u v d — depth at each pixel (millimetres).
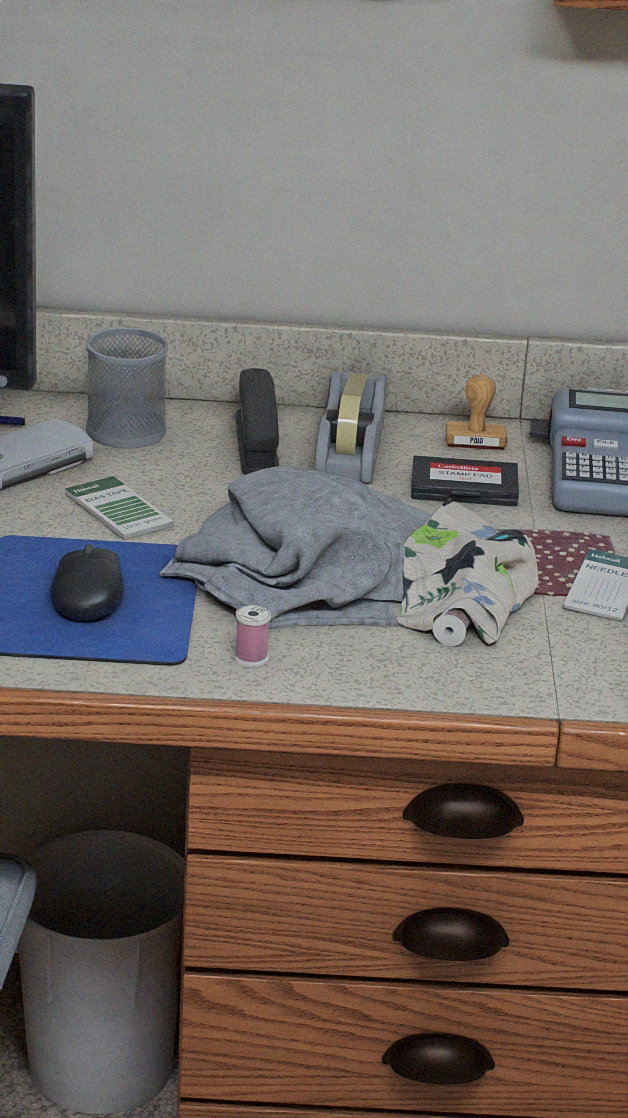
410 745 1884
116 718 1878
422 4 2215
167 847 2543
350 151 2288
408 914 2006
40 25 2233
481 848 1970
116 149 2292
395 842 1969
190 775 1941
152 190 2312
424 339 2364
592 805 1946
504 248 2333
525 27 2224
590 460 2241
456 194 2307
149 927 2598
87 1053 2481
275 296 2364
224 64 2248
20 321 2161
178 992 2530
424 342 2366
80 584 1970
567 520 2206
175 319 2364
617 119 2266
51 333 2370
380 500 2144
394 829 1963
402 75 2249
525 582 2059
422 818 1936
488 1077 2093
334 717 1875
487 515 2206
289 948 2027
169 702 1878
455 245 2333
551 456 2330
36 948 2435
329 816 1958
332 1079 2098
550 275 2346
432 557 2077
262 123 2276
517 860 1976
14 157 2084
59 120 2279
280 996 2053
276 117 2273
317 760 1931
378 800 1949
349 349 2371
